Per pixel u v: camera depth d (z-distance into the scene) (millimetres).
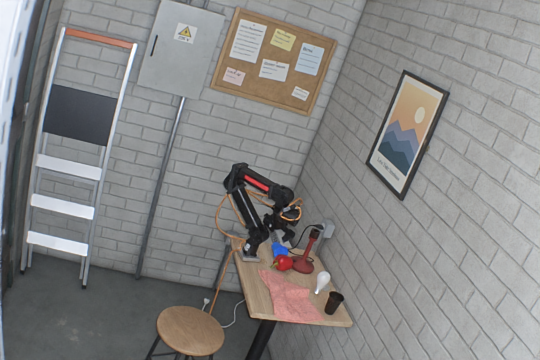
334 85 2613
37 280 2416
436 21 1769
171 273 2917
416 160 1718
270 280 1950
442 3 1743
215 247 2905
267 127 2638
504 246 1230
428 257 1555
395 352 1587
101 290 2590
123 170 2549
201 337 1912
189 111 2494
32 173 2241
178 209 2733
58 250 2663
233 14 2316
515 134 1271
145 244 2734
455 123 1561
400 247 1725
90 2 2106
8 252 2090
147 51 2183
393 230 1794
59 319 2226
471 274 1334
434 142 1660
